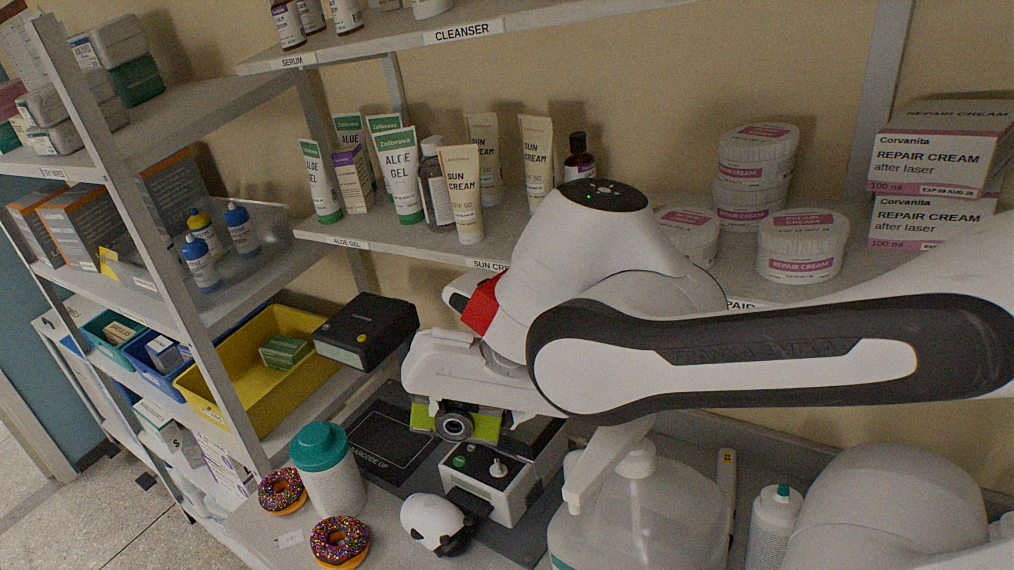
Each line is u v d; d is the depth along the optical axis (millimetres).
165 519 2564
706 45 694
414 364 654
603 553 692
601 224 482
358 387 1456
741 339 366
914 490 472
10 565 2653
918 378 316
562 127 874
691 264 487
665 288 465
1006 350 295
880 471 493
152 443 2151
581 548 715
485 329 605
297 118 1286
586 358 433
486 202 933
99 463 3043
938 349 308
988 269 305
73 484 2974
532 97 881
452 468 1016
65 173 1098
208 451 1742
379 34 758
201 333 1124
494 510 984
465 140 1008
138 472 2881
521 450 978
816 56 631
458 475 1005
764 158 628
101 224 1554
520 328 570
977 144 502
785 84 662
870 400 335
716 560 694
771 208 657
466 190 820
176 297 1072
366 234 1001
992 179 520
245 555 2104
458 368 649
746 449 937
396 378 1398
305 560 1076
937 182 534
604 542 688
